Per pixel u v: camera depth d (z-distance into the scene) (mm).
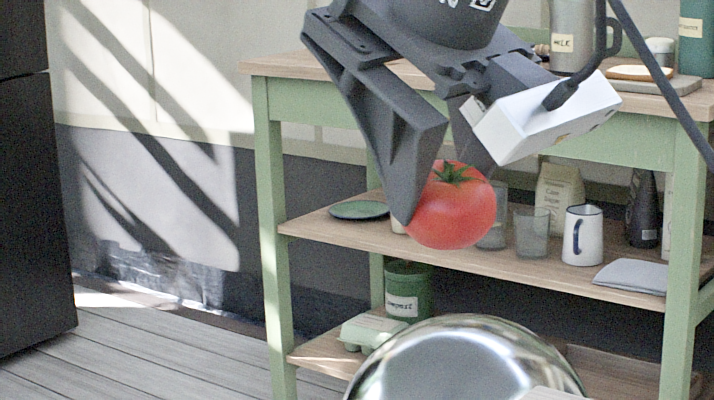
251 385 2728
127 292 3402
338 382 2744
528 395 862
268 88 2229
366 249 2212
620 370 2322
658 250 2140
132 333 3067
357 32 559
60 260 2912
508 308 2648
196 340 3015
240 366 2842
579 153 1858
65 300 2953
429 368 1264
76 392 2682
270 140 2272
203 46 2994
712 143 2216
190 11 2987
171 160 3209
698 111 1682
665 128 1750
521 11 2386
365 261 2862
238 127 2998
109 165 3395
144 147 3276
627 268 1995
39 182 2798
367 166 2653
